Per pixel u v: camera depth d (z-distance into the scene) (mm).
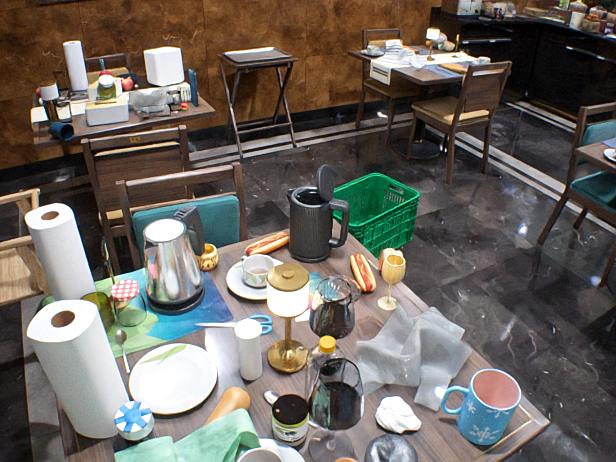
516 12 4919
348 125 4266
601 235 2833
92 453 820
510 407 789
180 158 1937
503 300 2311
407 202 2518
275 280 890
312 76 4126
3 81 2942
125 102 2207
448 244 2716
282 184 3284
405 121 4402
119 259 2529
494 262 2577
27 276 1621
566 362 1962
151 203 1972
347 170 3491
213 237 1613
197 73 3611
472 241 2747
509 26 4397
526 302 2298
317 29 3909
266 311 1161
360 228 2334
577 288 2391
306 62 4025
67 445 829
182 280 1099
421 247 2686
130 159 1864
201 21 3413
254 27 3638
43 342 691
